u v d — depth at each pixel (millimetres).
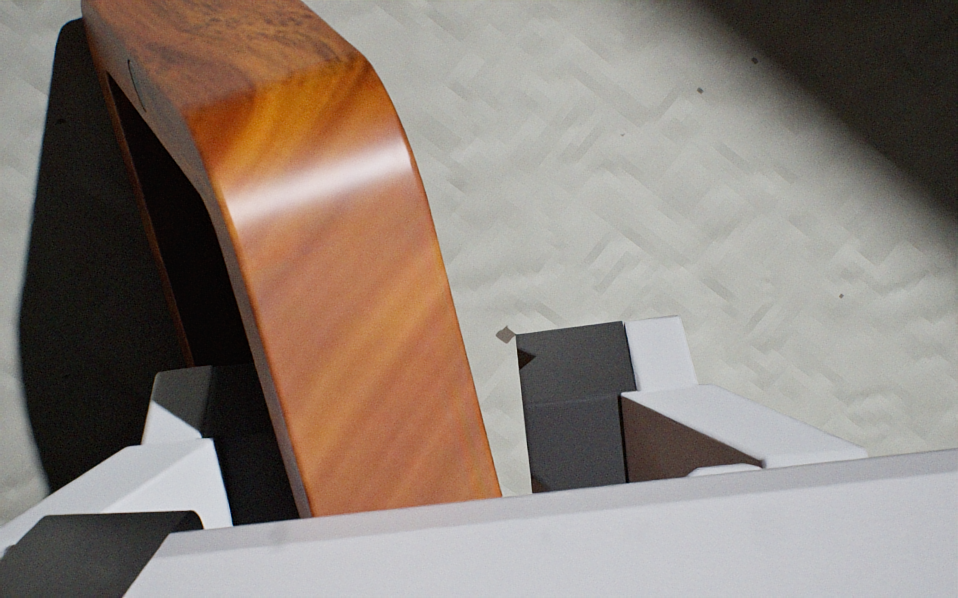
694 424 195
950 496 163
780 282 267
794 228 265
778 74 258
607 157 255
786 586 155
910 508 162
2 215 237
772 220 264
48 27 232
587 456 206
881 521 161
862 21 259
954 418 281
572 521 165
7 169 235
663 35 252
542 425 204
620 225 258
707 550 160
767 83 258
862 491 165
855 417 277
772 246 265
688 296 264
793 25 257
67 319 243
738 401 198
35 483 248
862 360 274
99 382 246
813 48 258
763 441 190
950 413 281
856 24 259
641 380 205
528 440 205
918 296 274
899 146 266
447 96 247
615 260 260
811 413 274
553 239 257
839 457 186
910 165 267
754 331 268
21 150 235
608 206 257
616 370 207
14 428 245
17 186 236
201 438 204
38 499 248
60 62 233
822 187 265
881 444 279
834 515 163
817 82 260
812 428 192
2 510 248
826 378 273
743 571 158
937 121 266
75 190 238
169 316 246
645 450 202
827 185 265
